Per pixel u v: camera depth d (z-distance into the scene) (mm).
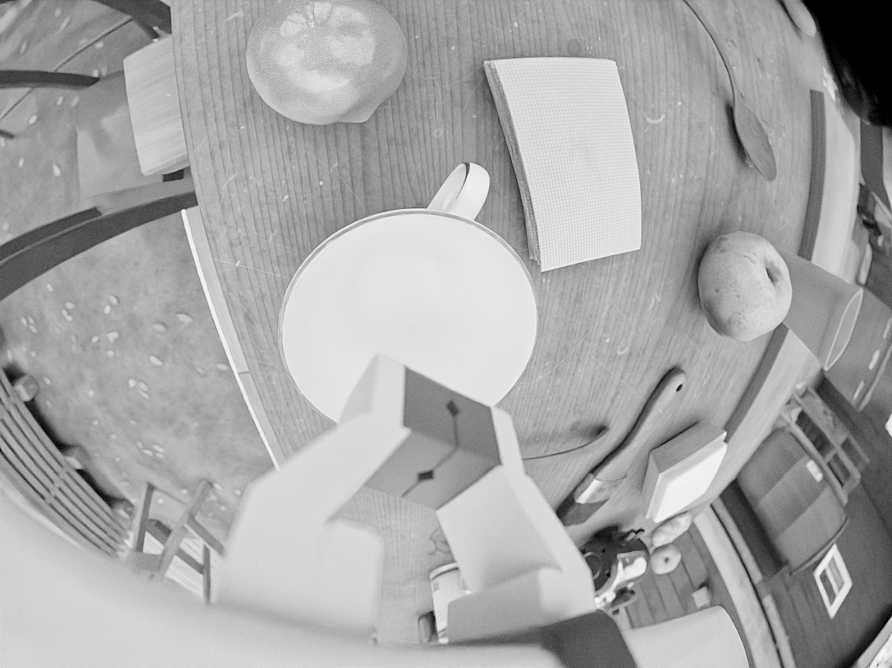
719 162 96
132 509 1642
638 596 1936
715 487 347
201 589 2720
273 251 142
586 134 94
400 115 106
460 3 67
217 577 2426
